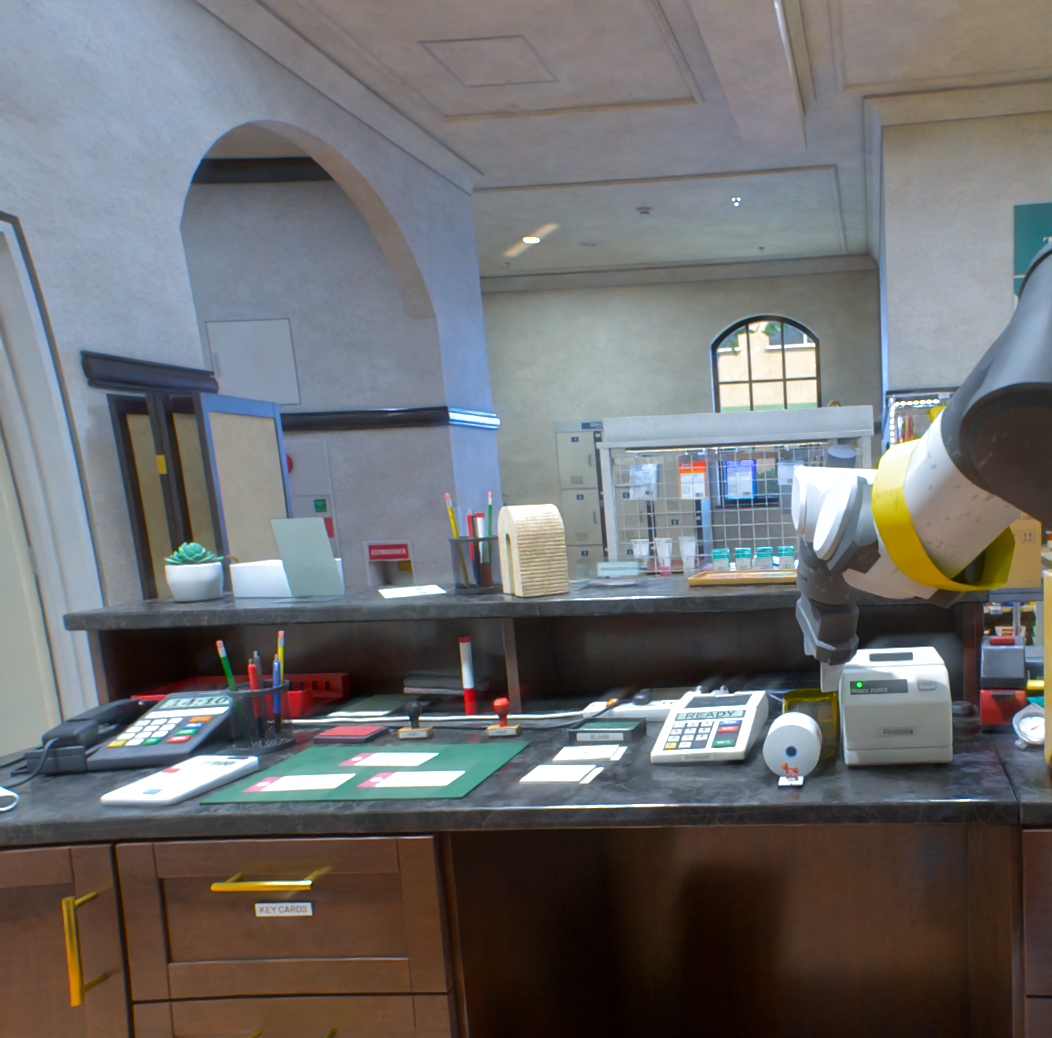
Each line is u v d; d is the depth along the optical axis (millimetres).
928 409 5340
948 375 5302
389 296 5540
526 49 4351
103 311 3219
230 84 3911
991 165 5117
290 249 5550
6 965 1216
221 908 1184
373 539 5777
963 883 1724
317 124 4455
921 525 666
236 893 1179
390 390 5625
